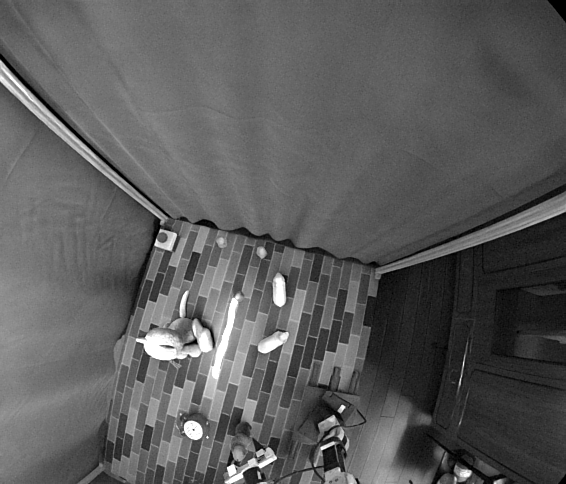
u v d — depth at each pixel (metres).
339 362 0.730
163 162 0.487
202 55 0.206
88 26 0.159
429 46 0.132
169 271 0.815
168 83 0.249
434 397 1.299
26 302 0.355
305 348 0.744
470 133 0.198
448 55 0.136
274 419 0.681
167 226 0.861
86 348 0.587
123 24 0.161
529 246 0.844
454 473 0.913
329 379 0.716
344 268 0.815
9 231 0.306
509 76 0.122
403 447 1.212
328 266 0.817
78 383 0.527
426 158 0.268
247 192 0.508
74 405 0.519
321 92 0.224
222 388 0.710
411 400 1.304
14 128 0.256
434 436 1.218
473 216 0.346
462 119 0.191
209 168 0.456
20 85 0.219
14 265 0.324
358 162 0.307
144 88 0.251
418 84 0.171
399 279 1.526
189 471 0.623
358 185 0.378
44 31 0.152
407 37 0.132
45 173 0.356
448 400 1.106
